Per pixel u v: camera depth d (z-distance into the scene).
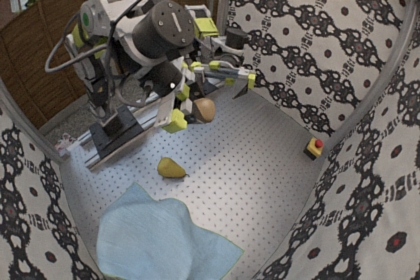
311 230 0.274
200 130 0.611
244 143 0.585
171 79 0.204
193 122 0.252
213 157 0.541
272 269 0.263
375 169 0.174
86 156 0.496
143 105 0.158
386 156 0.150
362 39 0.233
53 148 0.410
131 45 0.128
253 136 0.609
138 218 0.316
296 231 0.339
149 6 0.101
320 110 0.543
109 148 0.479
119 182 0.454
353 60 0.310
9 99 0.163
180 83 0.212
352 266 0.080
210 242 0.358
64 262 0.157
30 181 0.213
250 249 0.353
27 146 0.258
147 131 0.582
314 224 0.284
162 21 0.105
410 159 0.071
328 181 0.384
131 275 0.243
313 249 0.205
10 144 0.166
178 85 0.208
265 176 0.504
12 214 0.088
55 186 0.343
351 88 0.373
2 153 0.121
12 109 0.182
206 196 0.454
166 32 0.111
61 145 1.267
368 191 0.163
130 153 0.526
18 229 0.084
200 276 0.290
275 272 0.240
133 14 0.149
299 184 0.484
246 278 0.293
